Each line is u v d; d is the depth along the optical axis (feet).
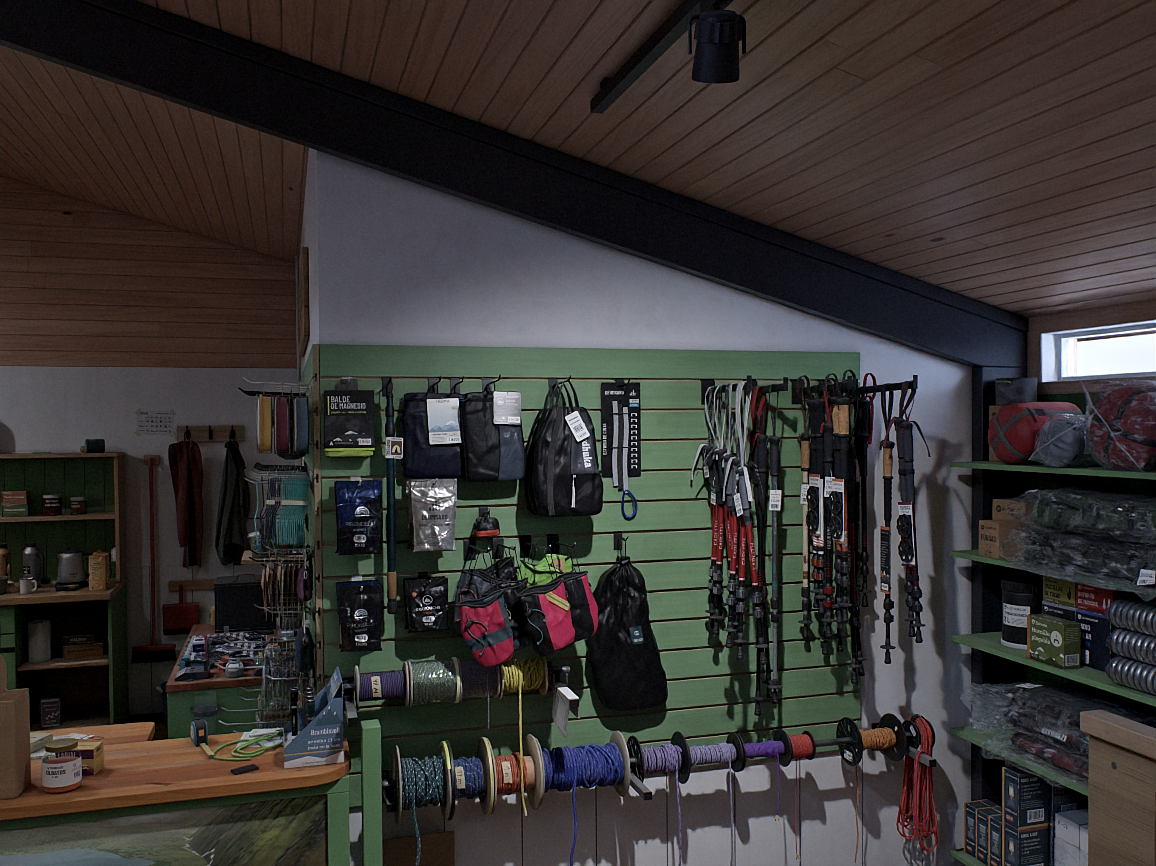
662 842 10.740
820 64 6.957
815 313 11.041
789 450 11.015
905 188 8.778
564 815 10.411
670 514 10.618
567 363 10.252
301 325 14.357
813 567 11.132
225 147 13.082
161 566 20.193
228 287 20.457
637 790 9.668
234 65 9.133
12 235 19.291
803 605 10.909
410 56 8.609
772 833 11.124
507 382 10.072
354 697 9.694
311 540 11.003
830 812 11.334
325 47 8.870
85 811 8.208
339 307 9.641
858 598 11.308
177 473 20.031
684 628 10.692
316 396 9.532
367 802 8.810
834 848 11.359
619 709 10.244
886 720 11.031
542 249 10.217
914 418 11.551
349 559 9.653
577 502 9.671
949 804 11.800
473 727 10.043
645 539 10.541
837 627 10.987
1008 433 10.402
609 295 10.438
